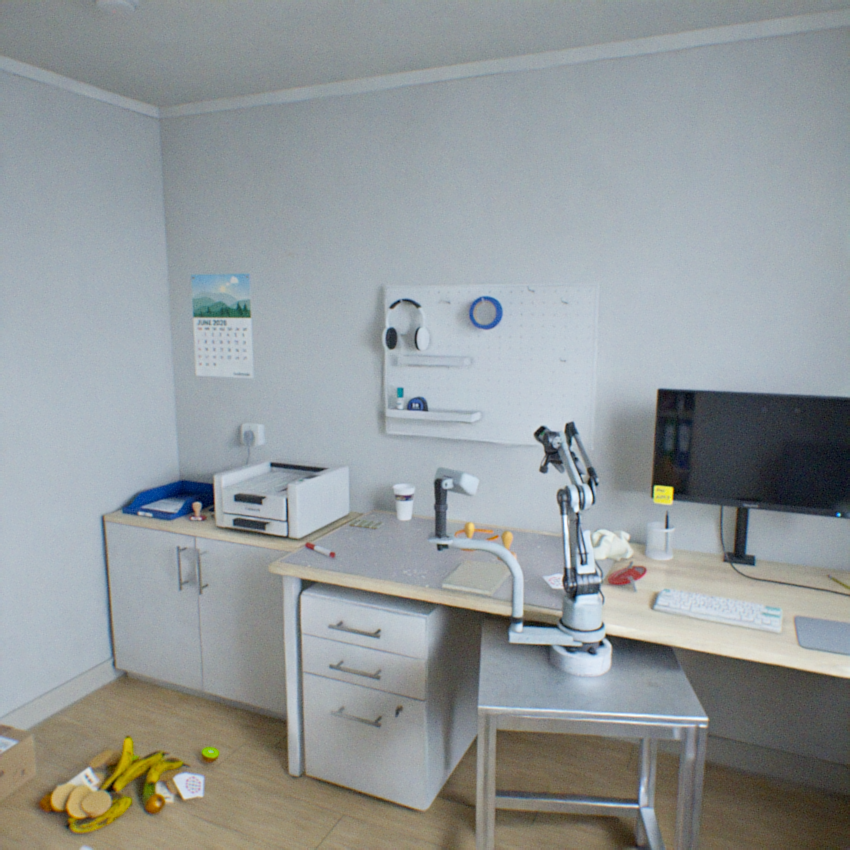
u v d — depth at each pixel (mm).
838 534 2183
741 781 2336
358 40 2213
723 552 2328
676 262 2256
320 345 2833
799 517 2220
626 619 1822
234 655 2655
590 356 2383
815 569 2172
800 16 2012
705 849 2043
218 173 2910
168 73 2531
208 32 2151
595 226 2340
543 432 1946
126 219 2874
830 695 2260
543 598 1944
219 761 2433
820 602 1929
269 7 1970
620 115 2259
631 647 1837
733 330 2218
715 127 2156
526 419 2505
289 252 2828
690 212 2218
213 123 2884
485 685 1652
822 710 2276
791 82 2060
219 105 2838
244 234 2902
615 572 2101
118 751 2410
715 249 2205
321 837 2086
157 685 2915
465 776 2358
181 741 2545
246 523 2553
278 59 2385
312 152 2721
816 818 2167
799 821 2155
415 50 2299
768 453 1996
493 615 2699
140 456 3026
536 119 2366
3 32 2154
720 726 2415
